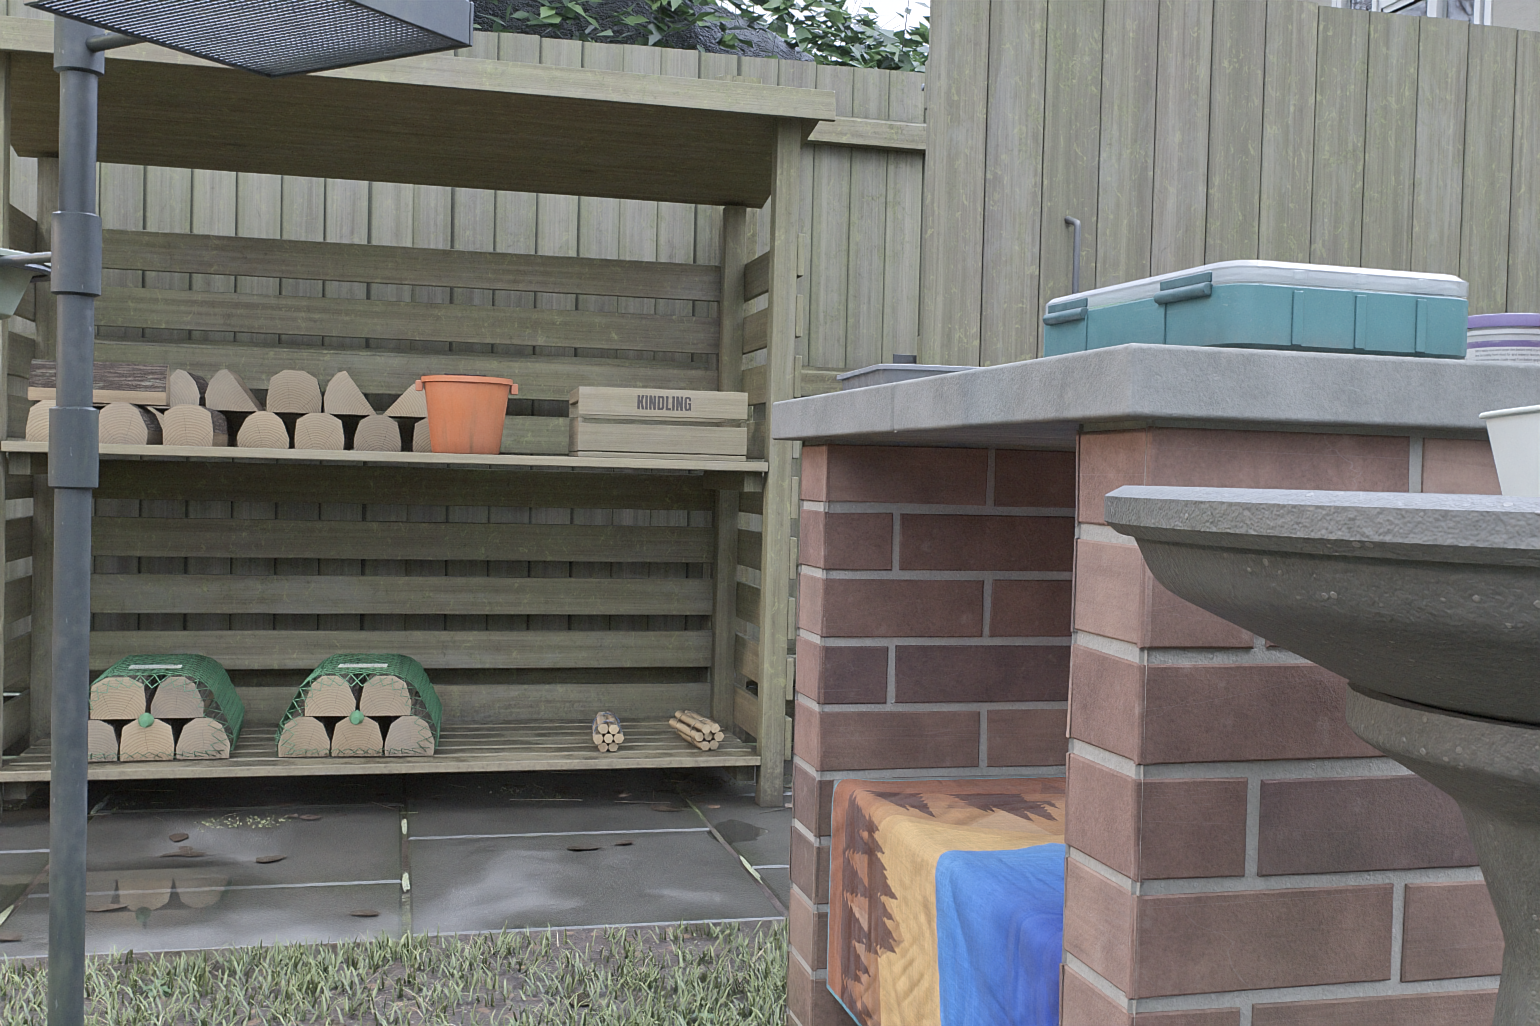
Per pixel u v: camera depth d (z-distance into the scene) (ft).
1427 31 10.439
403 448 11.637
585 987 6.759
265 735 10.865
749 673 11.656
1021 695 5.667
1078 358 3.215
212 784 10.828
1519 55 10.624
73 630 3.563
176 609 11.276
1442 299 3.243
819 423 5.177
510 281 11.793
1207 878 3.189
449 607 11.760
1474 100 10.548
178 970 6.780
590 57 12.487
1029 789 5.396
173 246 11.190
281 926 7.563
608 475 12.027
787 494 10.524
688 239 12.722
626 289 12.015
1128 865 3.166
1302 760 3.235
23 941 7.223
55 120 10.318
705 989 6.621
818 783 5.485
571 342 11.923
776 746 10.563
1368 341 3.192
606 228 12.555
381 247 11.550
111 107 10.137
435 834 9.530
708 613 12.260
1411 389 3.151
